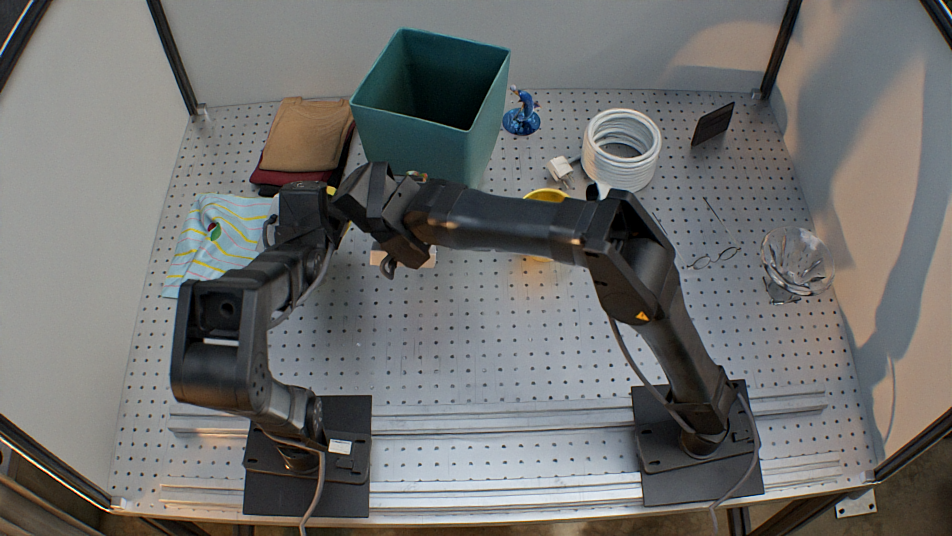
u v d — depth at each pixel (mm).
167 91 1339
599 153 1278
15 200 816
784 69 1372
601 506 1026
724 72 1438
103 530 1803
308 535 1821
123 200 1158
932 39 832
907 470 1862
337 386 1140
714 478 1003
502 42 1376
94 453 1011
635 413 1061
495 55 1157
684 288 1228
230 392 663
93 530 1611
